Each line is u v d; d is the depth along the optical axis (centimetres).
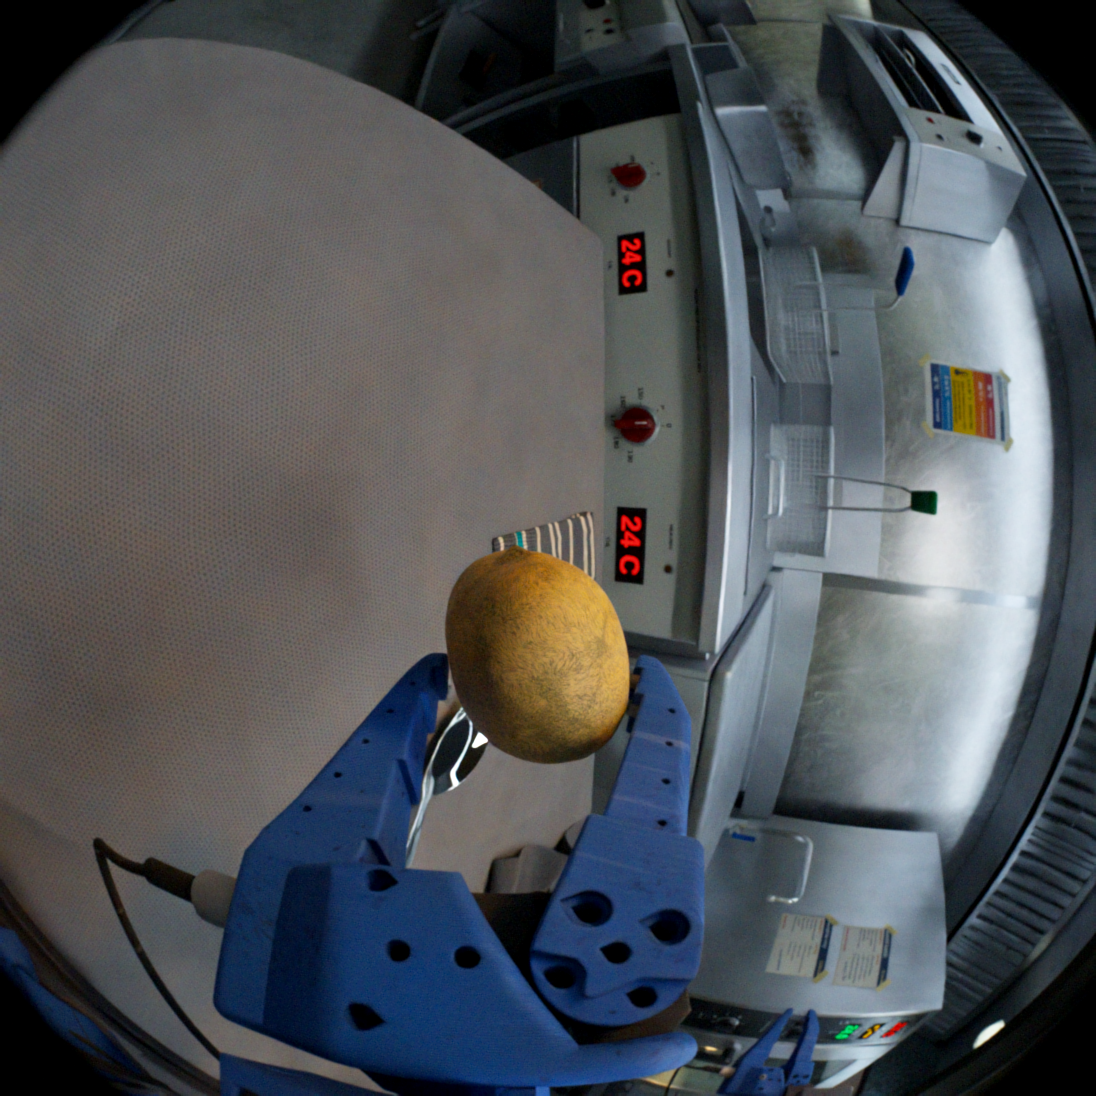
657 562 60.5
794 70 80.9
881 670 111.5
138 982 6.6
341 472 18.8
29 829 5.3
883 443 95.2
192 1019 8.0
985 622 92.2
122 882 8.6
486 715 9.4
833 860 99.4
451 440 24.4
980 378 83.7
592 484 38.8
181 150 7.8
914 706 106.0
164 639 12.3
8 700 6.1
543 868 37.0
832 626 118.8
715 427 51.5
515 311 27.5
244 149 10.3
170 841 11.4
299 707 17.6
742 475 58.4
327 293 16.4
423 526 23.4
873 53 36.4
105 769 9.5
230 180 10.5
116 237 7.4
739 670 65.1
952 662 98.9
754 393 64.8
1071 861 37.9
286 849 5.5
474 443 26.0
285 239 13.8
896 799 108.9
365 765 7.8
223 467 14.0
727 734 65.5
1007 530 86.1
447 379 23.5
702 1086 68.7
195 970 10.0
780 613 117.6
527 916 5.0
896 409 100.8
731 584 57.4
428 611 24.3
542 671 8.6
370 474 20.1
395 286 19.4
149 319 10.0
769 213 78.6
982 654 93.0
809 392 103.3
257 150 10.8
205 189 9.8
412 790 8.7
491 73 91.0
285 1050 12.2
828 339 94.5
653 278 54.6
